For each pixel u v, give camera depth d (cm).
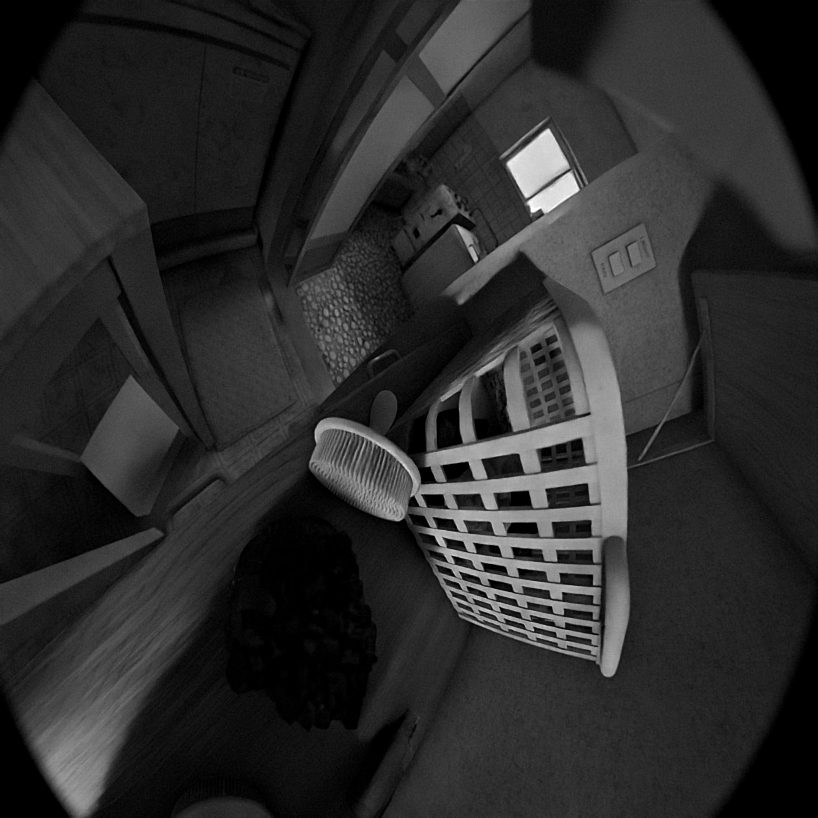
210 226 64.7
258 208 82.0
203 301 68.8
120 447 29.4
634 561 16.3
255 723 8.2
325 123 49.7
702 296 11.4
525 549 22.6
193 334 64.5
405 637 19.0
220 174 50.1
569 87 69.9
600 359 6.1
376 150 60.2
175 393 24.8
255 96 36.0
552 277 32.6
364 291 142.1
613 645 5.7
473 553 16.6
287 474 15.7
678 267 15.5
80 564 9.5
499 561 14.7
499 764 10.6
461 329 43.3
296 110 47.5
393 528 21.4
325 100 42.1
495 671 19.5
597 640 10.0
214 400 68.3
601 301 27.7
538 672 16.1
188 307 63.6
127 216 6.1
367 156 60.5
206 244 66.9
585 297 29.6
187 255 61.9
